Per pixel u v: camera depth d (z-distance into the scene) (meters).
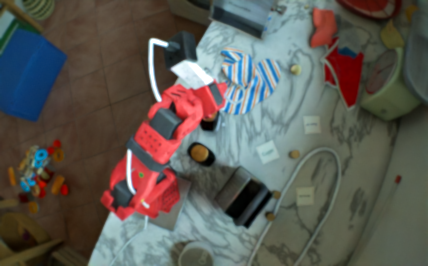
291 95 0.604
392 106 0.510
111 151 1.458
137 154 0.285
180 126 0.279
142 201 0.323
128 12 1.620
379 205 0.542
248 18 0.570
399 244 0.402
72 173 1.433
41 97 1.456
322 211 0.558
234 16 0.623
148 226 0.552
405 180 0.483
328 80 0.590
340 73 0.605
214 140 0.586
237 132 0.589
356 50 0.616
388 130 0.591
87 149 1.459
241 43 0.626
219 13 0.624
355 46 0.619
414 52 0.416
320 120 0.594
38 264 1.277
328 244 0.544
